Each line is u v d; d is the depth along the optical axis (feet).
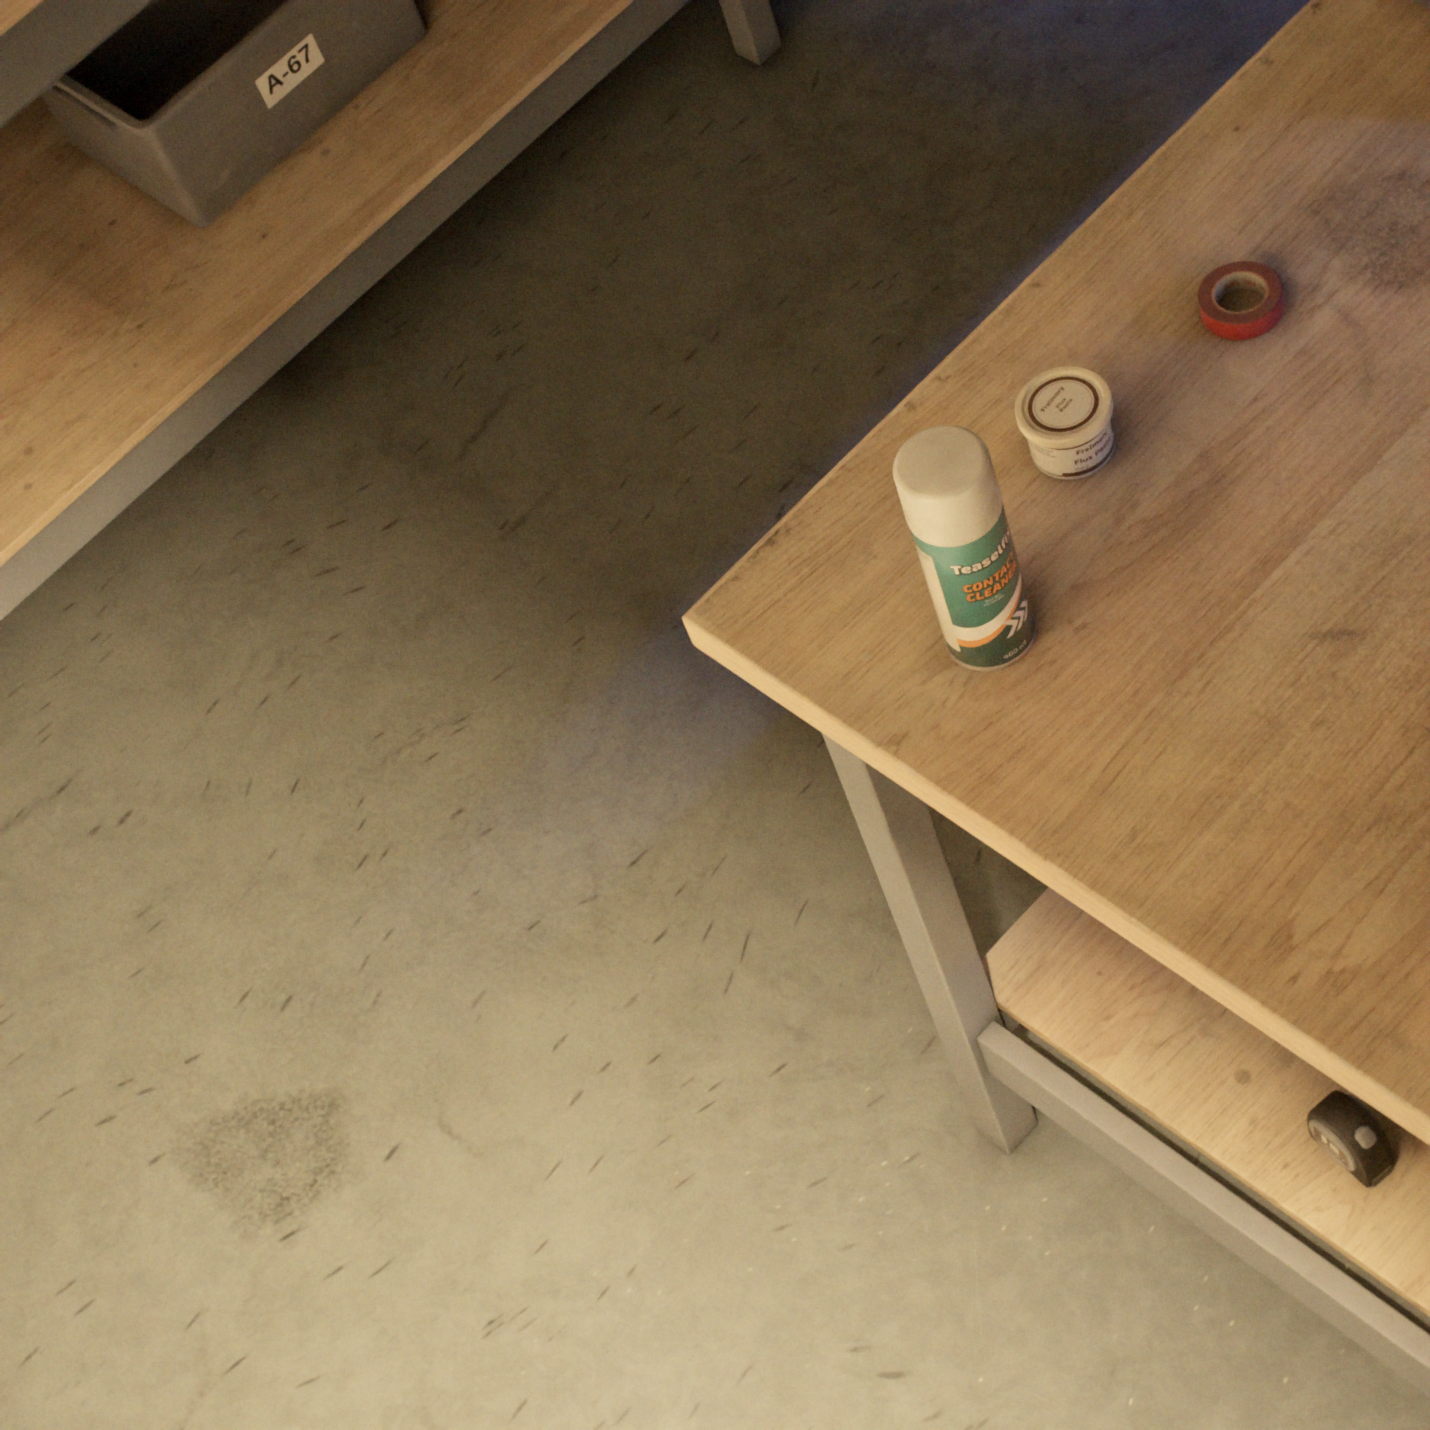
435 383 11.809
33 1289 9.915
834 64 12.283
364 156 11.451
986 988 8.633
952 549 6.476
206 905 10.636
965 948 8.412
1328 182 7.432
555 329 11.817
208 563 11.560
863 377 11.288
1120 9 12.062
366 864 10.567
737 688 10.610
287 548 11.505
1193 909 6.373
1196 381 7.178
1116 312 7.361
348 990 10.284
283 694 11.099
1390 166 7.413
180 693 11.223
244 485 11.747
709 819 10.323
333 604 11.288
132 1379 9.637
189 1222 9.916
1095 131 11.716
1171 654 6.753
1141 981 8.656
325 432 11.803
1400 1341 7.928
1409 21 7.673
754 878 10.142
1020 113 11.869
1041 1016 8.670
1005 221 11.562
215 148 11.264
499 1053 9.995
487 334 11.892
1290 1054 8.413
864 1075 9.617
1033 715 6.750
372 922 10.420
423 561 11.301
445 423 11.675
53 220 11.676
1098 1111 8.515
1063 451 7.010
